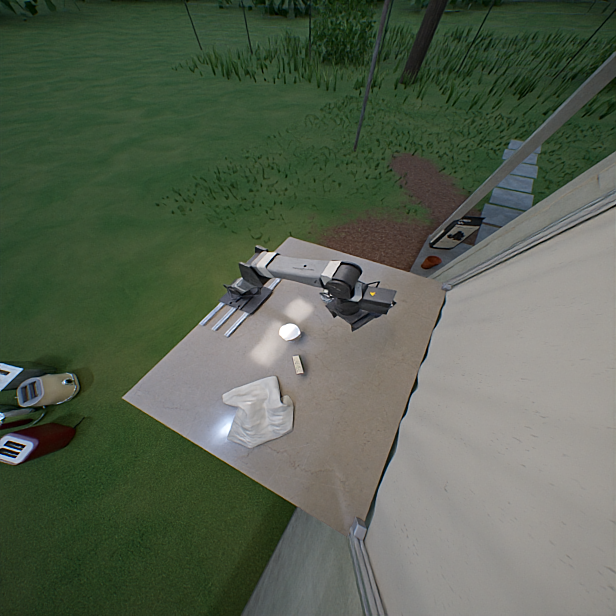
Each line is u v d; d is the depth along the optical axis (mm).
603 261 341
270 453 541
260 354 684
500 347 426
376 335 719
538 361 342
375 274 868
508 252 560
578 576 190
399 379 640
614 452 217
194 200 2433
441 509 345
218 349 694
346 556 515
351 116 3849
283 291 823
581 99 930
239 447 548
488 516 275
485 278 624
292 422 564
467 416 403
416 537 350
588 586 183
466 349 518
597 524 198
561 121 1013
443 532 321
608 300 304
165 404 605
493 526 264
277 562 830
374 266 892
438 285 836
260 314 766
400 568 344
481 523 278
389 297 317
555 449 260
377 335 719
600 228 380
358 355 681
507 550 241
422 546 333
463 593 257
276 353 686
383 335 719
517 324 421
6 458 979
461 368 494
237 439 540
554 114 1009
